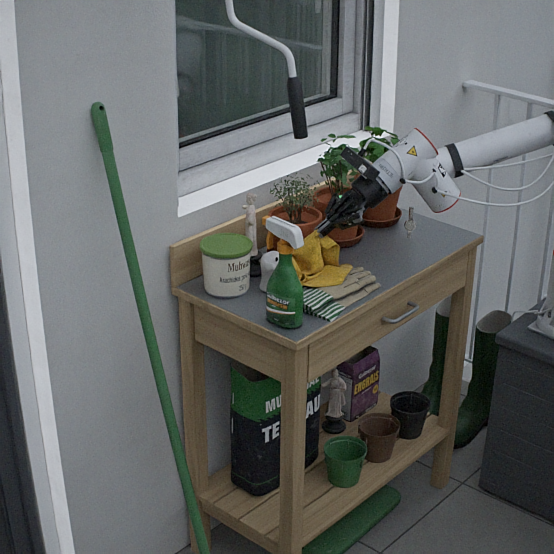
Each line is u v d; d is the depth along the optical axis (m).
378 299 2.178
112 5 1.856
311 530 2.332
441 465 2.766
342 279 2.183
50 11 1.752
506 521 2.666
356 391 2.706
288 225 1.967
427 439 2.667
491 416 2.674
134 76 1.957
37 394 2.101
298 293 2.009
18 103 1.778
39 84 1.789
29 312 2.002
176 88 2.192
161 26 1.967
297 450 2.142
